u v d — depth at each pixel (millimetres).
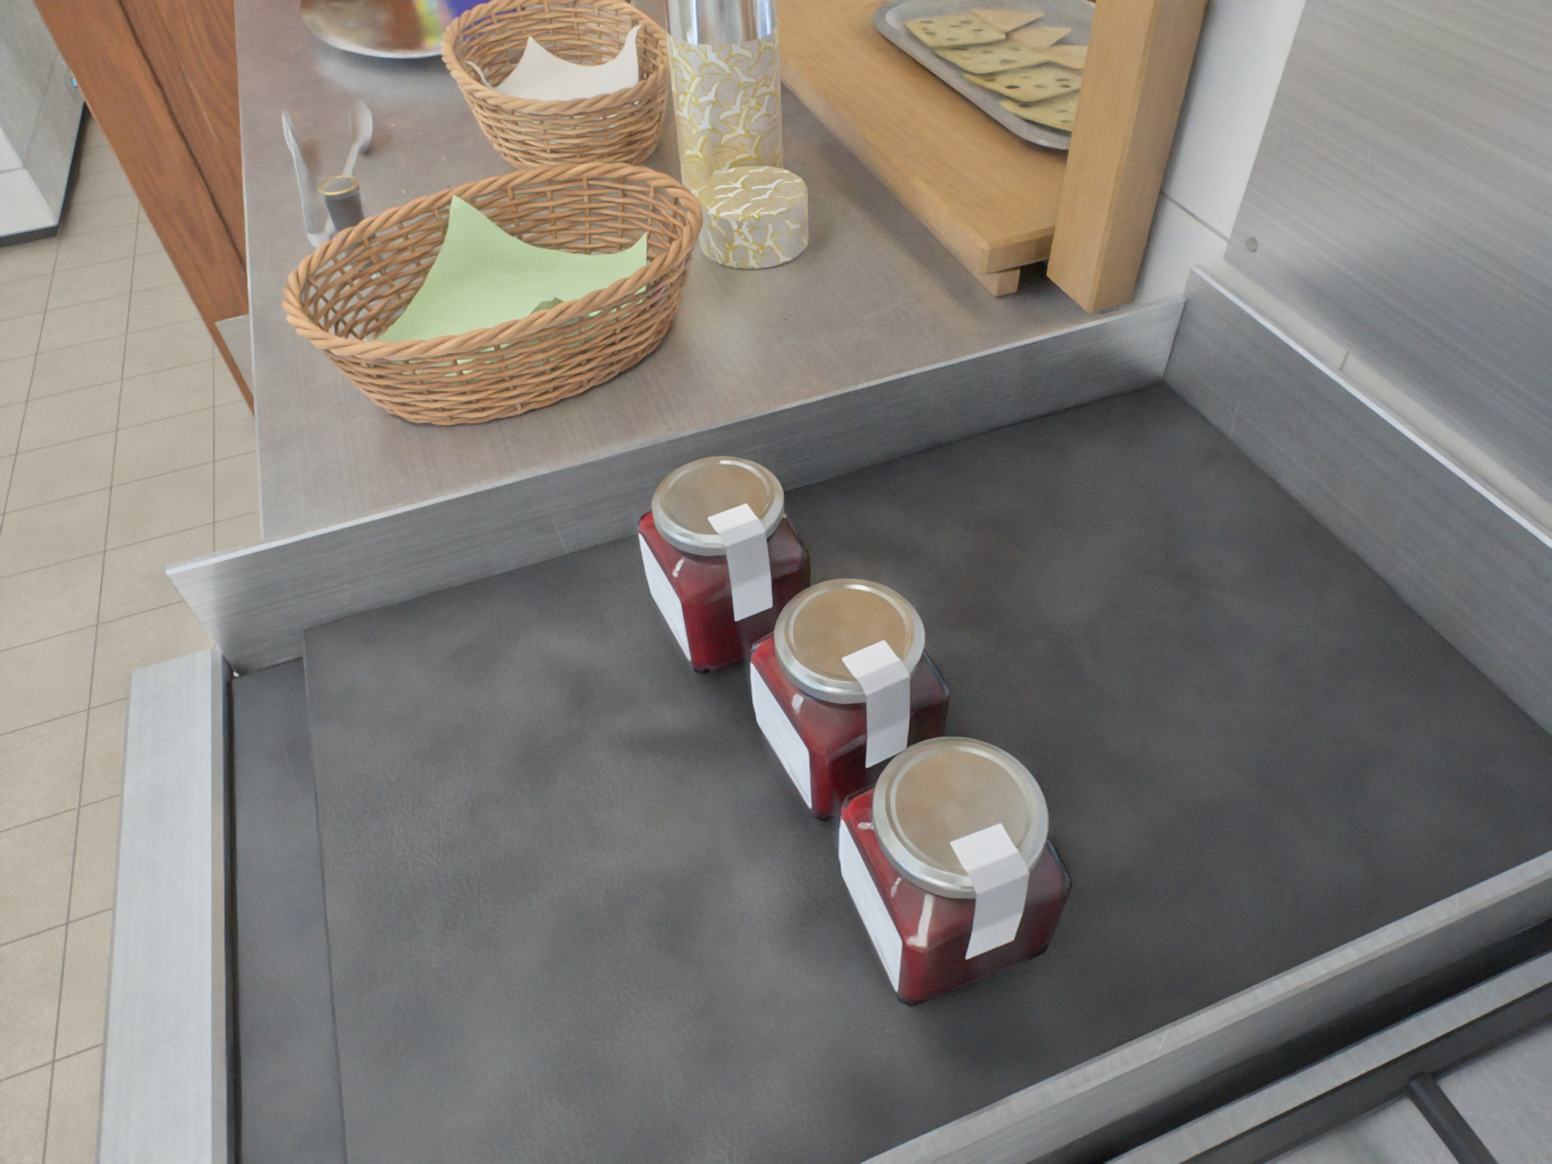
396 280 839
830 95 942
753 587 503
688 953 446
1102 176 668
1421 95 490
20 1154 1226
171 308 2513
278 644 587
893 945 392
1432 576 547
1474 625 531
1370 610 563
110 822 1532
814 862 473
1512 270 473
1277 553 595
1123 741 512
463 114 1059
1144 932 445
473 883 472
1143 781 496
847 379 725
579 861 478
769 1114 401
